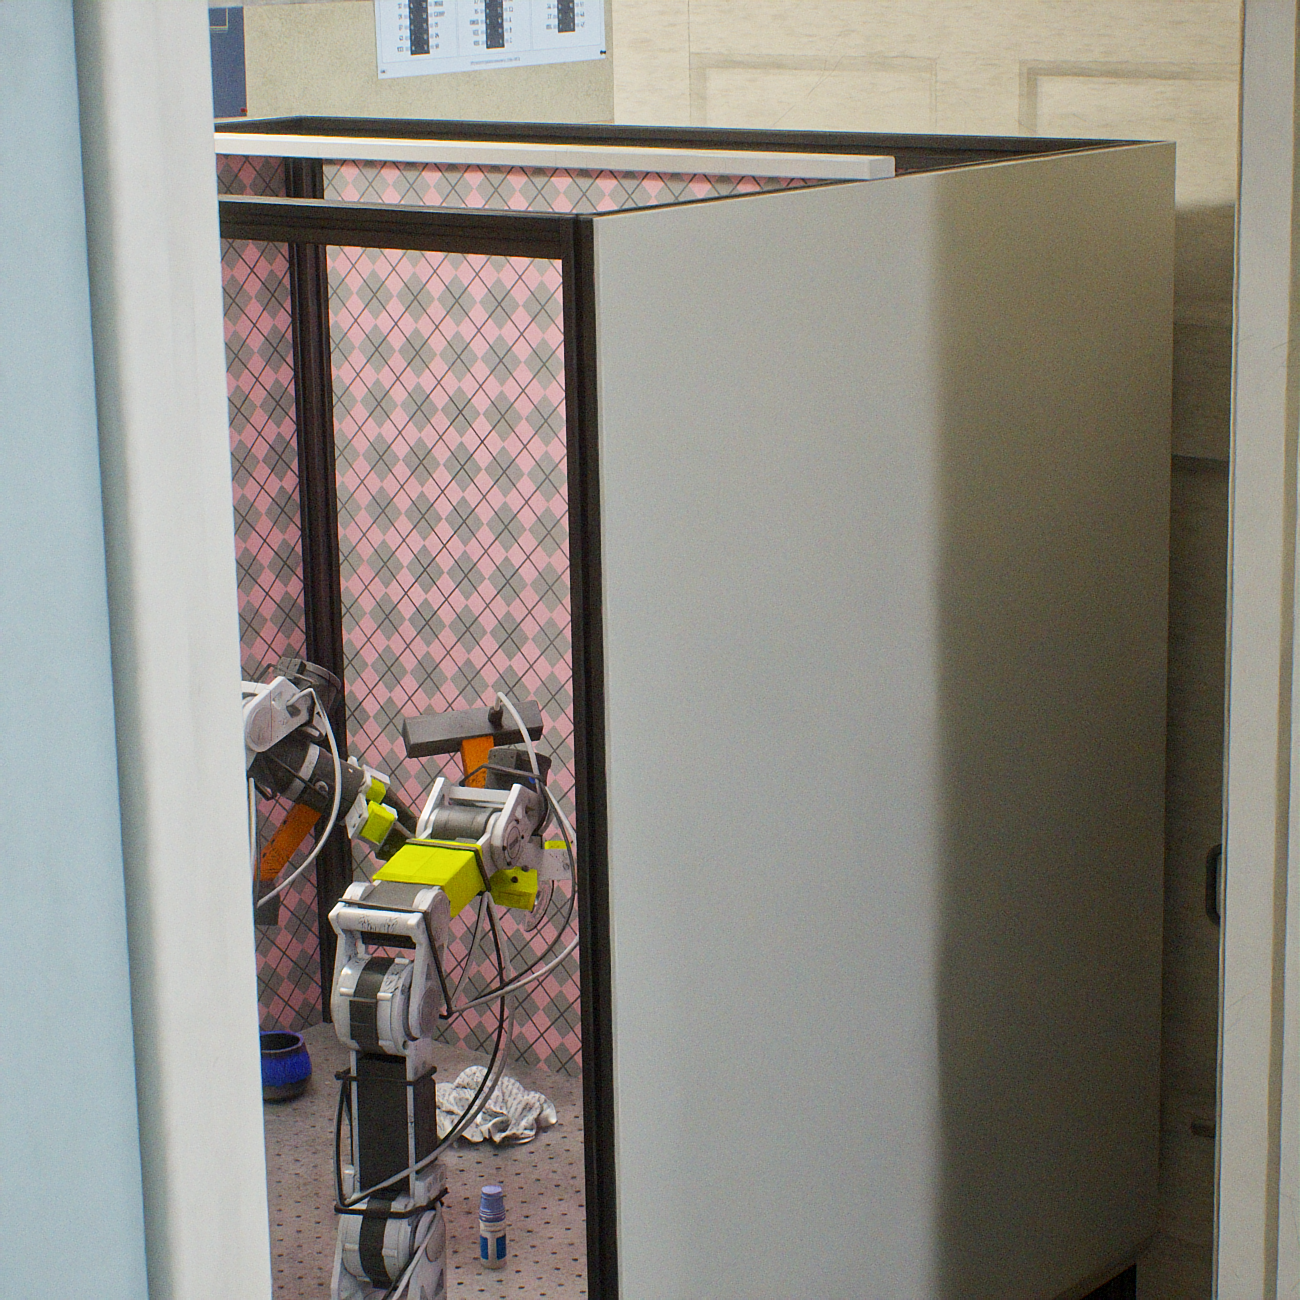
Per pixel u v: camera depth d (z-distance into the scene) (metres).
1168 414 2.832
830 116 3.165
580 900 2.311
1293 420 2.003
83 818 1.153
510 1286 2.918
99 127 1.105
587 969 2.320
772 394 2.363
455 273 3.330
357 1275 2.670
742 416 2.338
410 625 3.466
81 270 1.120
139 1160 1.196
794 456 2.395
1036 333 2.642
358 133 3.347
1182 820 3.007
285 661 3.005
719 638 2.350
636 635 2.271
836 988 2.529
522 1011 3.471
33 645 1.125
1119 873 2.866
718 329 2.302
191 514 1.156
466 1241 3.020
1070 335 2.684
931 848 2.614
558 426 3.282
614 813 2.277
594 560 2.242
